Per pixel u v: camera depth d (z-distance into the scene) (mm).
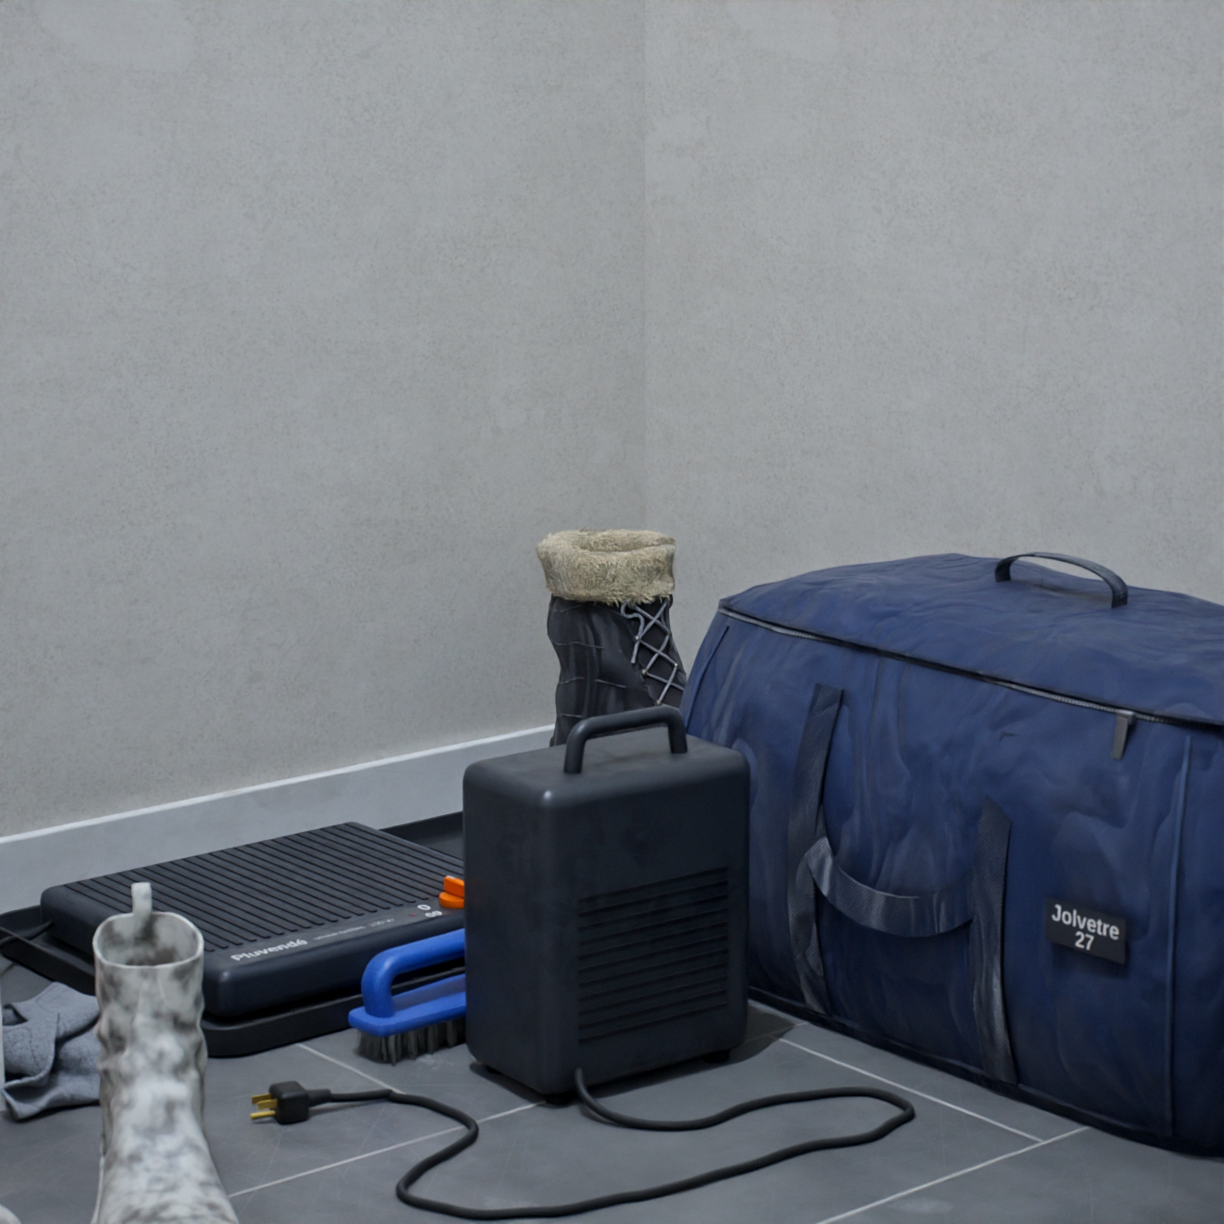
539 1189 2167
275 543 2843
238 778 2859
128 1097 2070
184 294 2737
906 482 2832
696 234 3008
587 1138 2259
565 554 2895
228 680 2834
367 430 2889
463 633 3002
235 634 2831
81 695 2736
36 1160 2218
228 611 2822
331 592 2893
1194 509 2573
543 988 2290
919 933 2328
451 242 2916
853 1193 2158
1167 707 2199
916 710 2357
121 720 2767
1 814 2703
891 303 2815
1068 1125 2279
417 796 2983
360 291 2858
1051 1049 2272
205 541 2794
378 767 2947
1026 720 2274
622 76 3015
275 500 2835
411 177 2874
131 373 2715
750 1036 2469
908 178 2776
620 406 3083
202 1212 1998
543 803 2261
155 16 2671
